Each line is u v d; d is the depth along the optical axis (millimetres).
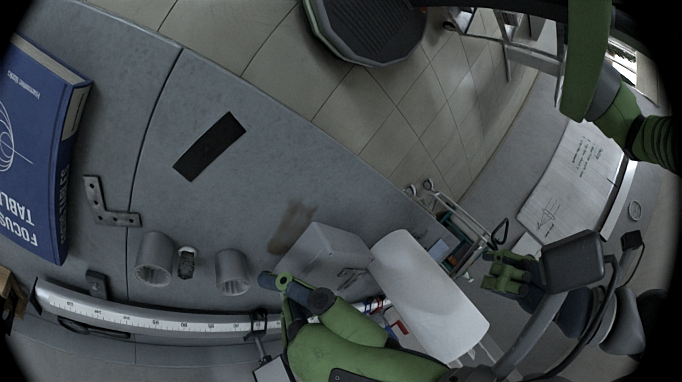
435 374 63
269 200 224
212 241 219
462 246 2728
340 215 298
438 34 1025
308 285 144
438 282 315
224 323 292
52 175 61
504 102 1984
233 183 190
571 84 176
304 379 89
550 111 1951
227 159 173
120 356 205
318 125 1119
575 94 182
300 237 284
